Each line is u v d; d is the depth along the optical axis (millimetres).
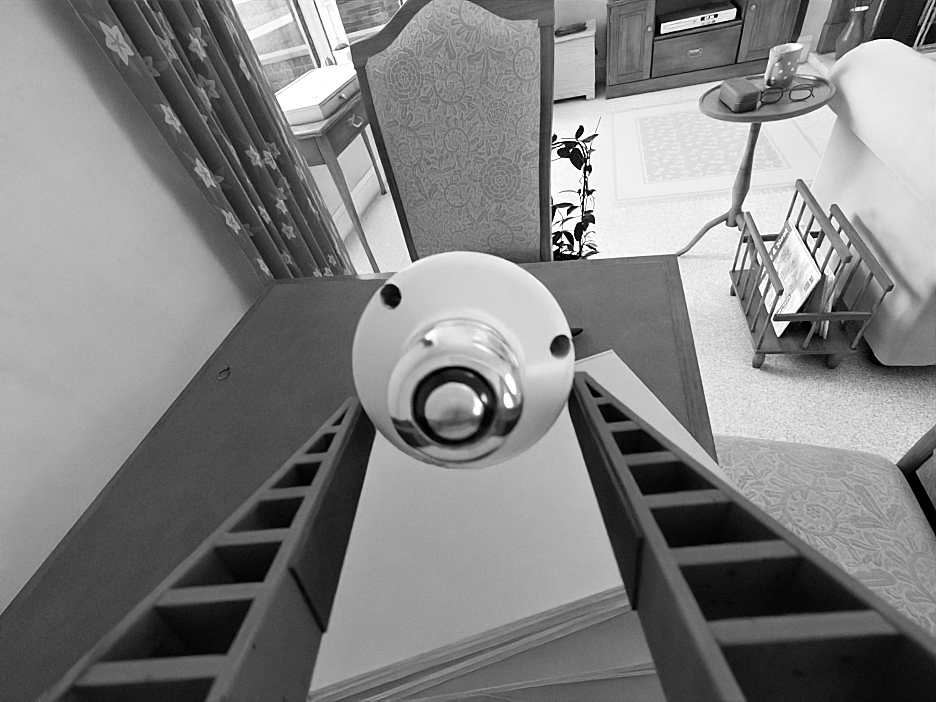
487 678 231
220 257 997
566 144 1283
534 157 964
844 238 1344
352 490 105
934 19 2447
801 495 574
